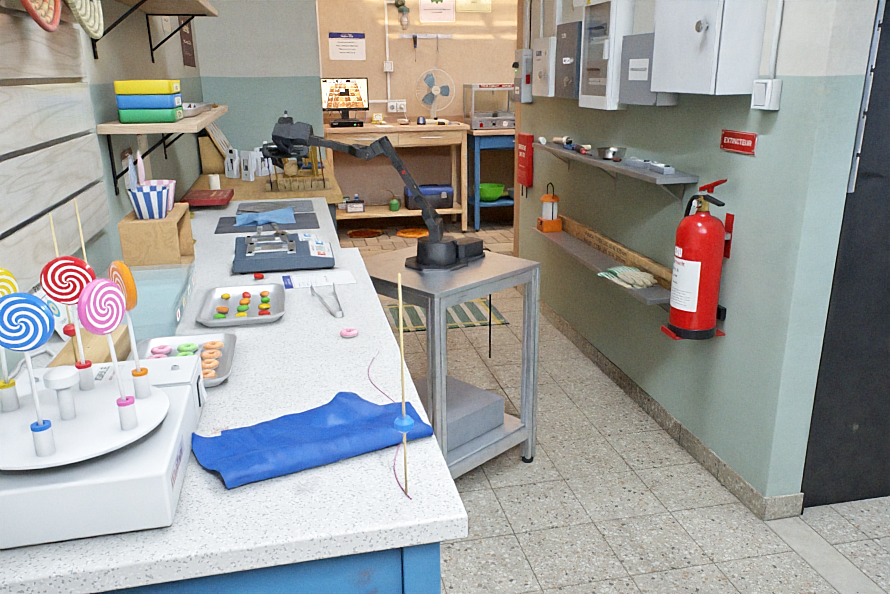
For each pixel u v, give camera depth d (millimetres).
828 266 2016
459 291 2113
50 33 1355
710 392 2467
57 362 1007
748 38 2054
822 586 1956
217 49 3804
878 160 1984
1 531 672
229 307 1376
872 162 1981
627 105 2901
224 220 2390
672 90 2274
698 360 2526
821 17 1843
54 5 1213
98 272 1614
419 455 842
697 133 2429
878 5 1819
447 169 6500
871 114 1937
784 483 2213
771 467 2184
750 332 2222
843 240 2000
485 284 2194
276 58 3877
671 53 2265
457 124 5960
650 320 2853
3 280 740
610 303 3212
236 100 3896
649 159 2765
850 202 1969
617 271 2791
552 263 3910
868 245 2058
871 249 2065
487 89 5951
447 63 6230
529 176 4109
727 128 2262
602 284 3282
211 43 3790
